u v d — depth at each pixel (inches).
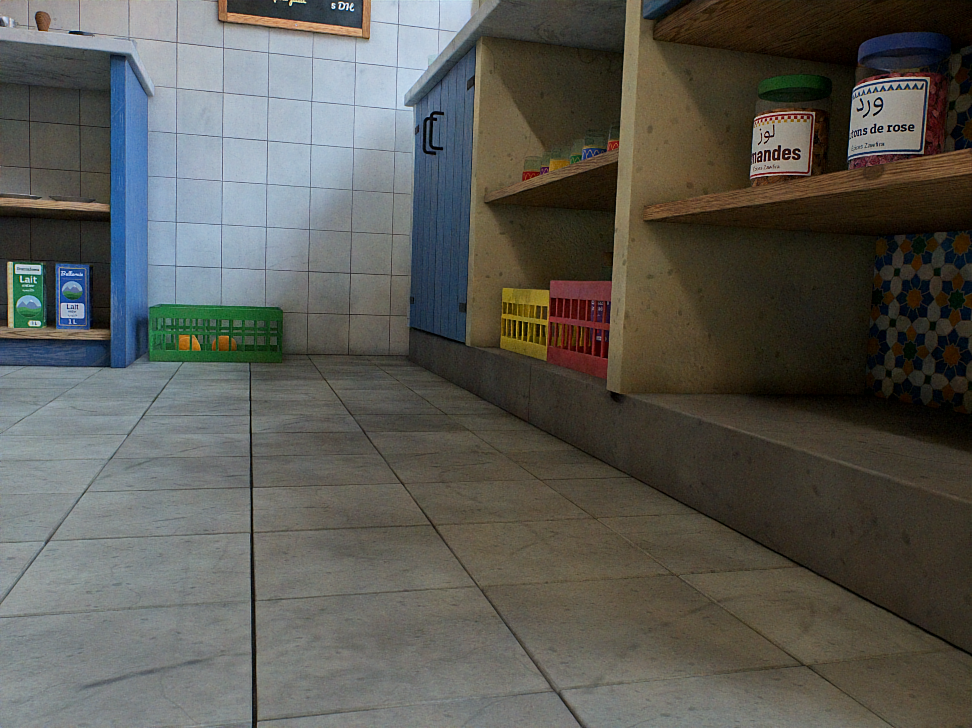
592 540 36.38
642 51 47.91
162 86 111.62
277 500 40.80
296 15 114.80
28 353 92.56
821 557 32.63
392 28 119.09
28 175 108.31
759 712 21.86
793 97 44.36
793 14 42.70
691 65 48.83
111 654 23.72
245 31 113.78
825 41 46.96
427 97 104.73
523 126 82.42
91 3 108.36
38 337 91.97
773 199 36.70
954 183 28.75
